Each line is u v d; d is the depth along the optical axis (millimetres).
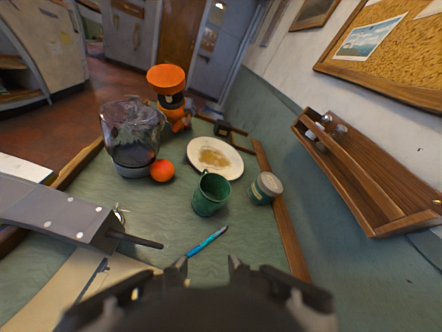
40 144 865
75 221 127
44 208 120
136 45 2158
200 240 284
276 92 740
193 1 1839
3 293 130
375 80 271
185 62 2530
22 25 801
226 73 2682
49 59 979
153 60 2426
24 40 820
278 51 840
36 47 880
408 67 222
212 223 322
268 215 416
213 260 267
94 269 178
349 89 349
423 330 158
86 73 1613
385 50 263
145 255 225
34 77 928
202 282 233
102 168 293
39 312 129
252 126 949
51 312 132
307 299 59
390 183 222
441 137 179
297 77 594
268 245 343
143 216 267
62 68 1113
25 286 138
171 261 236
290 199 473
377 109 274
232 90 1955
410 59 222
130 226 245
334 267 284
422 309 160
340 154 265
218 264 265
